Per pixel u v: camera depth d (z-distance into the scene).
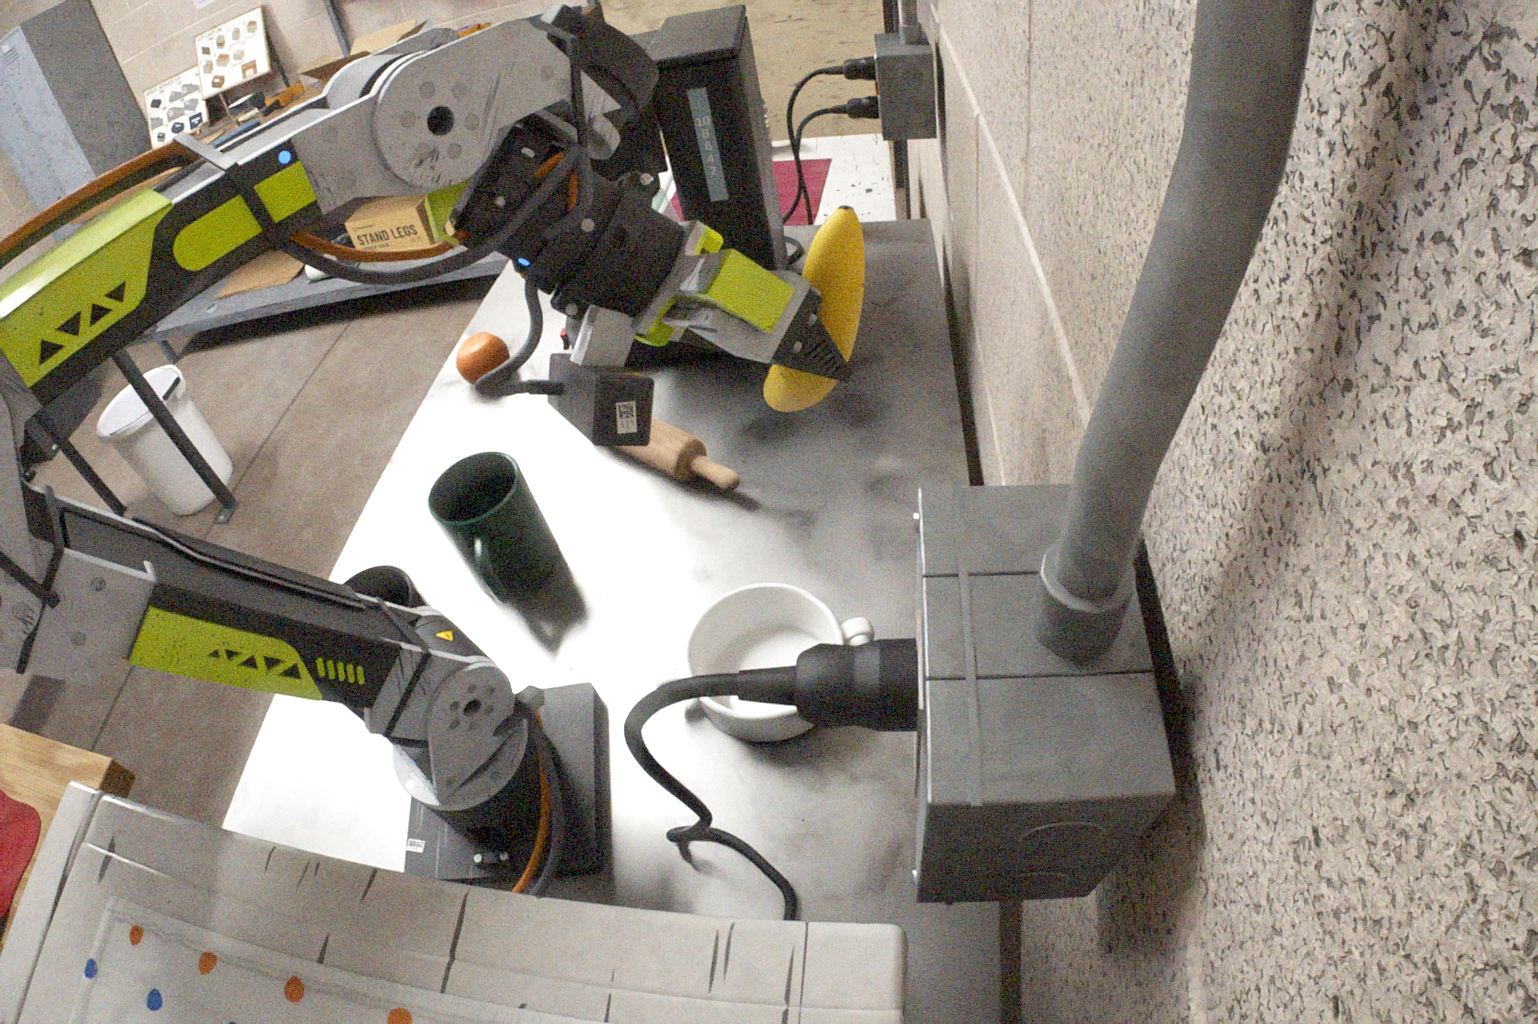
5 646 0.198
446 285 2.986
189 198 0.203
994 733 0.181
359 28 2.574
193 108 2.712
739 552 0.638
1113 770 0.169
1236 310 0.149
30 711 1.761
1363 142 0.091
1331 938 0.100
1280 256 0.126
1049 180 0.324
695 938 0.194
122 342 0.204
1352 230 0.099
